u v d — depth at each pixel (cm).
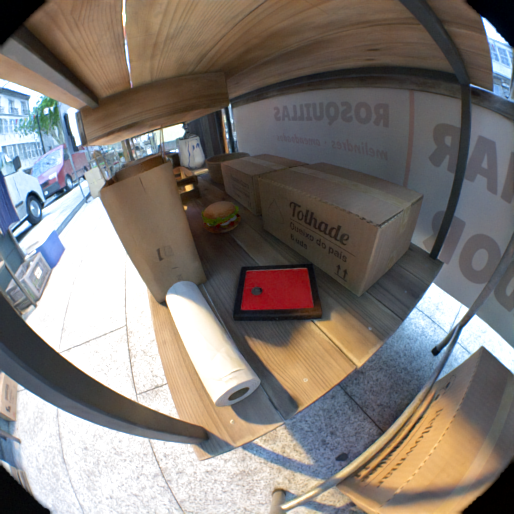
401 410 36.1
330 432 37.4
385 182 43.2
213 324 29.9
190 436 16.0
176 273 42.7
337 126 62.0
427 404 28.4
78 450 25.5
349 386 47.2
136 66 21.8
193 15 11.3
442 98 24.8
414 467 11.2
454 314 54.6
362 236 31.4
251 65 38.6
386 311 33.8
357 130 55.8
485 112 15.6
